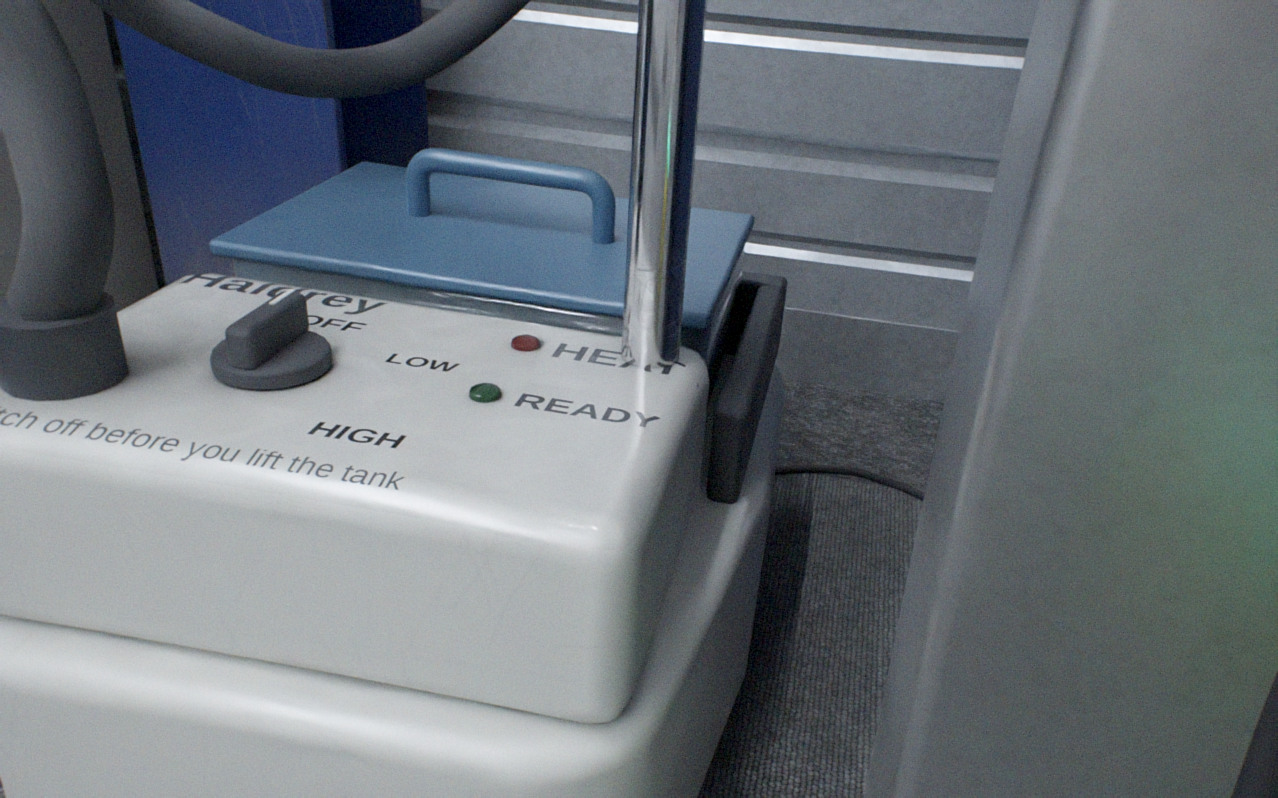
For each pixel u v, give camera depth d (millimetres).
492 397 387
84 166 344
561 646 340
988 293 255
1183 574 248
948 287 881
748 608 519
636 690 379
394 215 541
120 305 945
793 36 823
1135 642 259
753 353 523
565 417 381
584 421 379
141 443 350
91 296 365
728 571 455
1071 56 207
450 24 555
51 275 353
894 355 917
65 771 394
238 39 525
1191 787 274
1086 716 271
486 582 335
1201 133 206
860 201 864
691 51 367
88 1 864
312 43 738
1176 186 211
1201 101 203
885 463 827
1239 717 262
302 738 364
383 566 341
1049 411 237
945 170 853
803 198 873
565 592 330
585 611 331
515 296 469
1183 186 210
